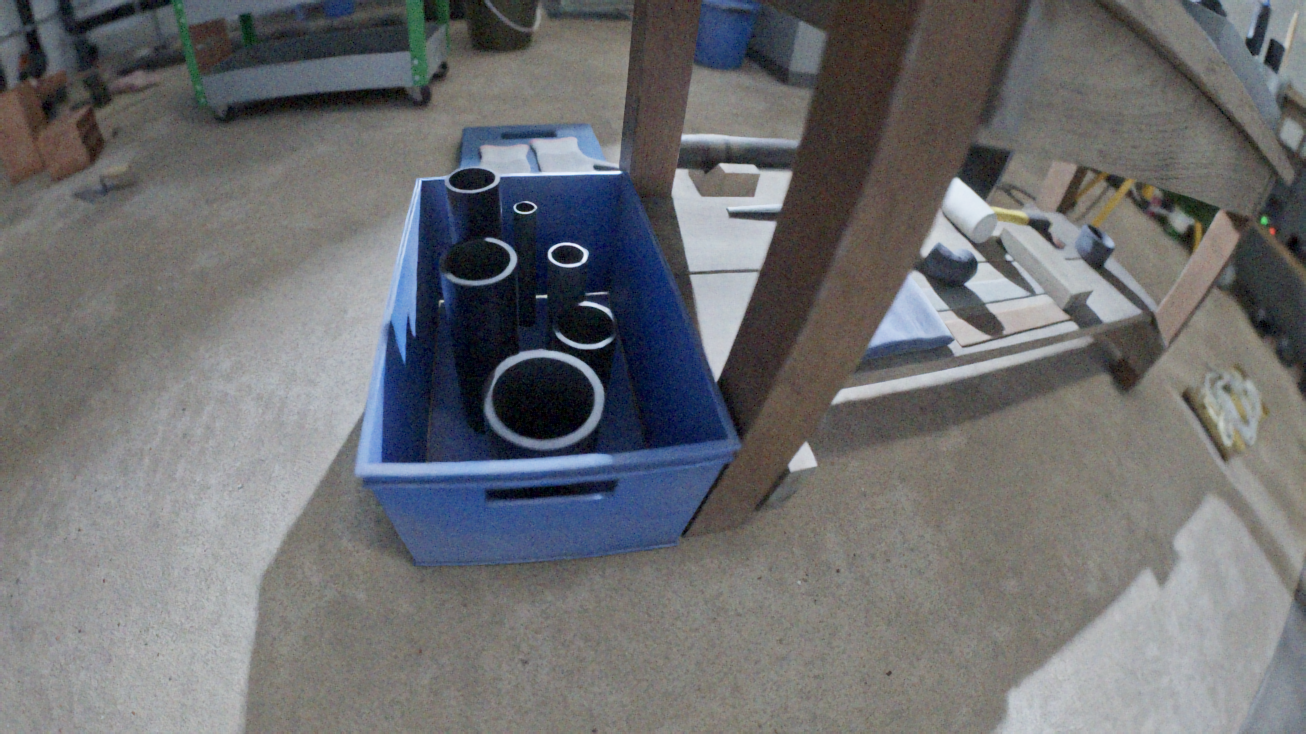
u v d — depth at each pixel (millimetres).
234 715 271
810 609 366
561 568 410
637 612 378
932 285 493
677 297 407
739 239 544
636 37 510
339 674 319
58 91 1693
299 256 746
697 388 362
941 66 147
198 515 412
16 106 935
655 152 573
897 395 554
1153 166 182
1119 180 1279
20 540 328
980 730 234
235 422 506
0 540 317
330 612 361
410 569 402
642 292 510
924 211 195
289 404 533
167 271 712
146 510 403
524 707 313
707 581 397
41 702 208
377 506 448
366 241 778
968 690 269
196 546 386
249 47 1345
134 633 301
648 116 542
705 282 485
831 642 338
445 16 1317
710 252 524
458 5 2105
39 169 1087
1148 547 305
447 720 300
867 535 416
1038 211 729
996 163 858
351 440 504
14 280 680
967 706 257
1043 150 174
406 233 468
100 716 226
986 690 262
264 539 406
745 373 310
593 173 565
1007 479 439
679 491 339
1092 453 440
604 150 1043
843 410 541
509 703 315
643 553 421
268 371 568
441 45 1301
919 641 321
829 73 198
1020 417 508
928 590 359
